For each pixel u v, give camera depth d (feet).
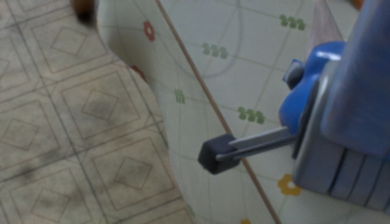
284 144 2.358
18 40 6.781
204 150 2.357
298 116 2.301
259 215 3.764
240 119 3.838
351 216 3.655
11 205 6.199
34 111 6.521
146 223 6.161
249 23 4.052
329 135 1.687
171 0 4.098
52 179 6.290
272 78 3.929
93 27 6.845
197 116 4.021
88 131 6.459
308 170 1.834
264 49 3.993
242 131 3.813
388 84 1.424
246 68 3.949
